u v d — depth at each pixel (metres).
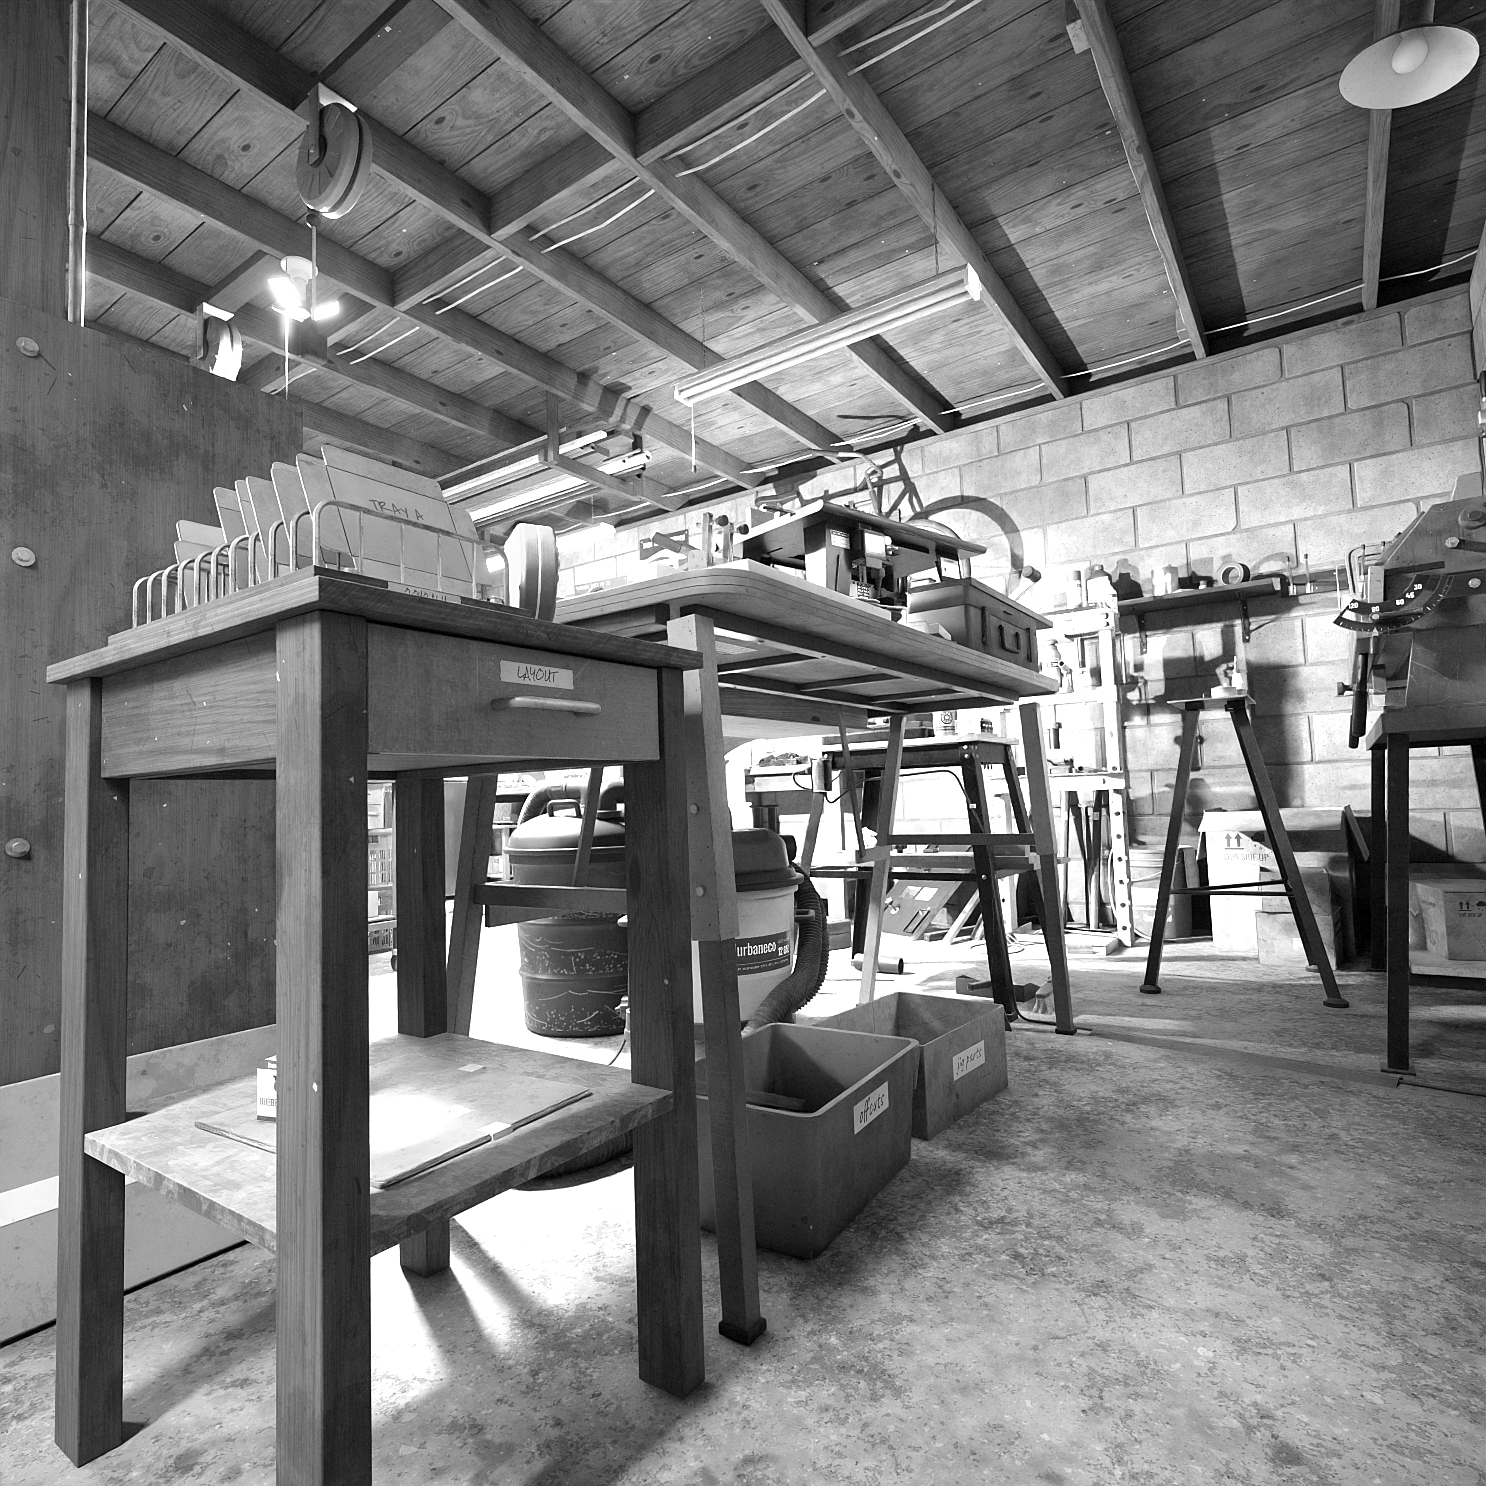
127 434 1.291
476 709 0.744
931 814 4.439
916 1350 0.965
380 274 3.166
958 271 2.670
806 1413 0.872
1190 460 3.797
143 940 1.264
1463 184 2.938
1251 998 2.489
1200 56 2.382
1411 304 3.370
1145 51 2.361
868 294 3.457
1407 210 3.062
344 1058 0.622
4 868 1.139
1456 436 3.273
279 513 0.744
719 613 1.172
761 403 4.152
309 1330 0.604
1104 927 3.854
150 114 2.453
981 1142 1.533
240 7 2.140
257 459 1.447
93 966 0.869
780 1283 1.108
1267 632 3.607
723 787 1.066
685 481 5.395
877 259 3.234
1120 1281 1.086
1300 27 2.302
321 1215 0.602
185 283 3.178
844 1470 0.797
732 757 4.364
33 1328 1.053
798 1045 1.604
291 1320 0.618
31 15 1.242
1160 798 3.822
